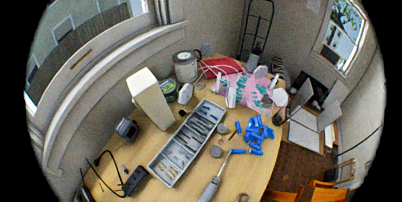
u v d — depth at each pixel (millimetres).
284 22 1047
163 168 258
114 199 137
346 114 660
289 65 1448
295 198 154
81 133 191
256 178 235
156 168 255
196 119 376
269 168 250
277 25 1152
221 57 654
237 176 248
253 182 228
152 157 281
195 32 633
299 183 563
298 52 1197
